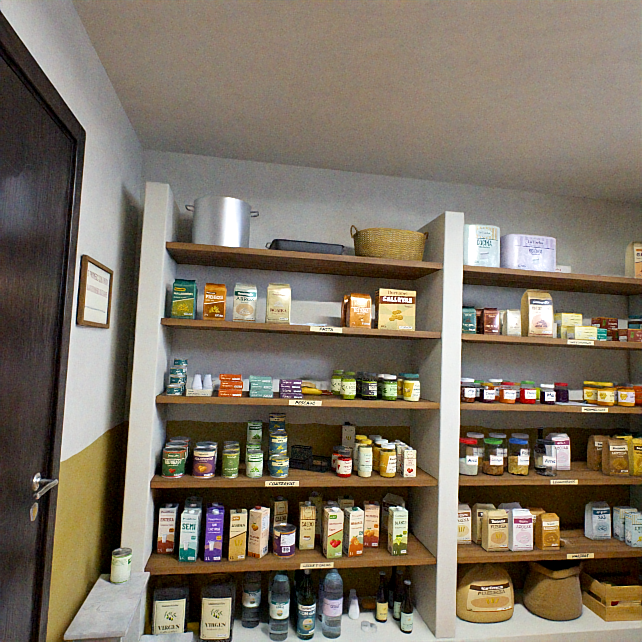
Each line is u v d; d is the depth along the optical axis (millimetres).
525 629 2183
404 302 2216
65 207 1407
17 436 1176
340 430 2462
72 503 1611
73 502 1621
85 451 1722
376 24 1415
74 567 1666
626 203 2853
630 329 2414
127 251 2181
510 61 1564
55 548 1473
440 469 2131
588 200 2808
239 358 2396
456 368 2174
